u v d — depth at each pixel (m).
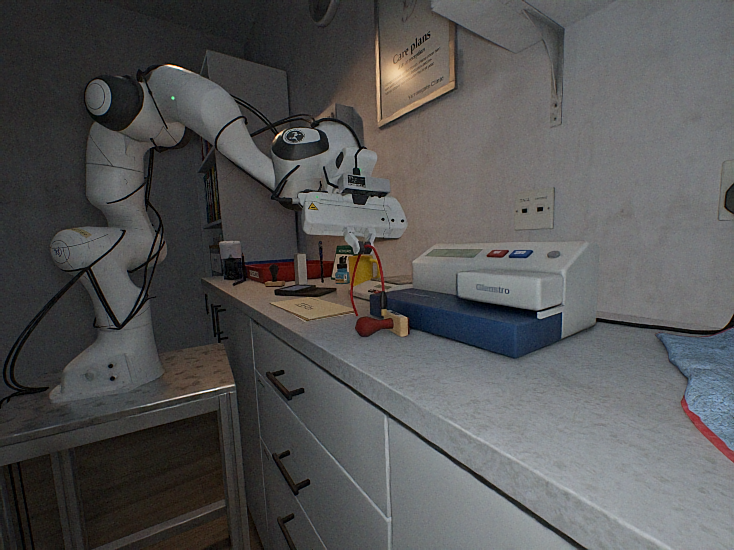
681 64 0.492
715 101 0.467
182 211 2.166
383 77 1.061
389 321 0.498
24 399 0.732
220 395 0.756
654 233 0.537
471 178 0.824
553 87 0.640
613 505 0.174
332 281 1.182
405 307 0.523
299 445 0.627
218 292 1.127
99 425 0.651
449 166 0.879
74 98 1.826
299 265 1.088
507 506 0.244
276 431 0.754
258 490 0.983
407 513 0.352
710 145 0.475
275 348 0.698
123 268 0.756
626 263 0.573
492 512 0.256
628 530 0.162
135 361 0.777
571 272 0.430
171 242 2.143
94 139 0.709
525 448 0.222
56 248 0.667
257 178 0.729
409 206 1.027
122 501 1.335
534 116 0.680
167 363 0.926
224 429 0.767
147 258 0.825
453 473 0.288
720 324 0.484
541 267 0.447
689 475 0.193
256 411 0.905
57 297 0.636
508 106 0.725
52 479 1.478
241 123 0.703
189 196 2.183
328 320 0.602
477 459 0.238
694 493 0.180
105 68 1.891
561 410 0.268
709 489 0.182
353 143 0.652
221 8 1.947
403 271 1.082
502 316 0.407
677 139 0.504
